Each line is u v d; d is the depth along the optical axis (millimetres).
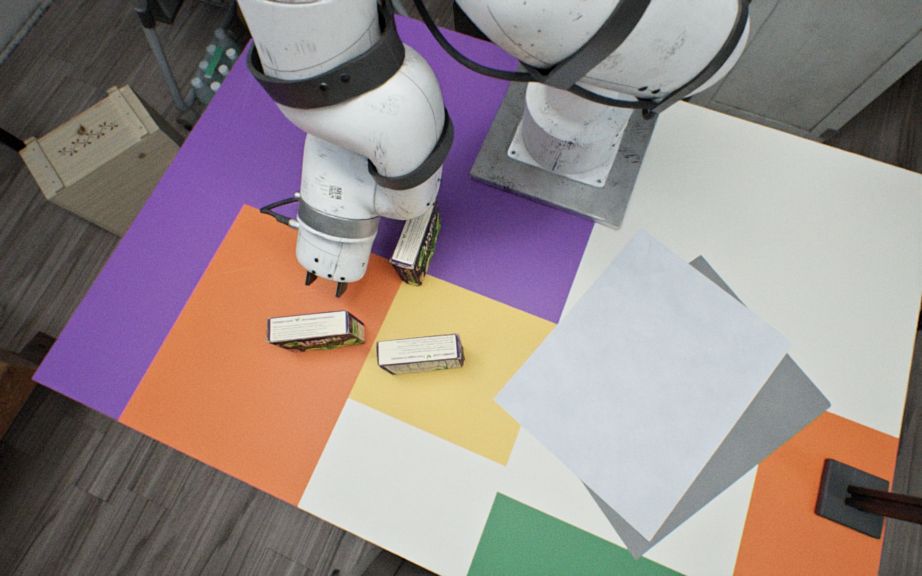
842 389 533
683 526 499
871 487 493
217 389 556
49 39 1825
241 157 643
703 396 535
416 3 306
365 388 551
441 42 307
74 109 1730
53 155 1343
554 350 554
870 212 591
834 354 544
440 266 590
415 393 547
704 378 540
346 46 280
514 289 578
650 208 602
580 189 598
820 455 514
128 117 1361
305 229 455
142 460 1376
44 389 1444
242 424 544
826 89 1282
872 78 1200
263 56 293
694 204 602
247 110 664
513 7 204
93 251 1568
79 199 1365
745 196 602
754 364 543
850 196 598
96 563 1304
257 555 1296
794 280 570
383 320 573
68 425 1411
